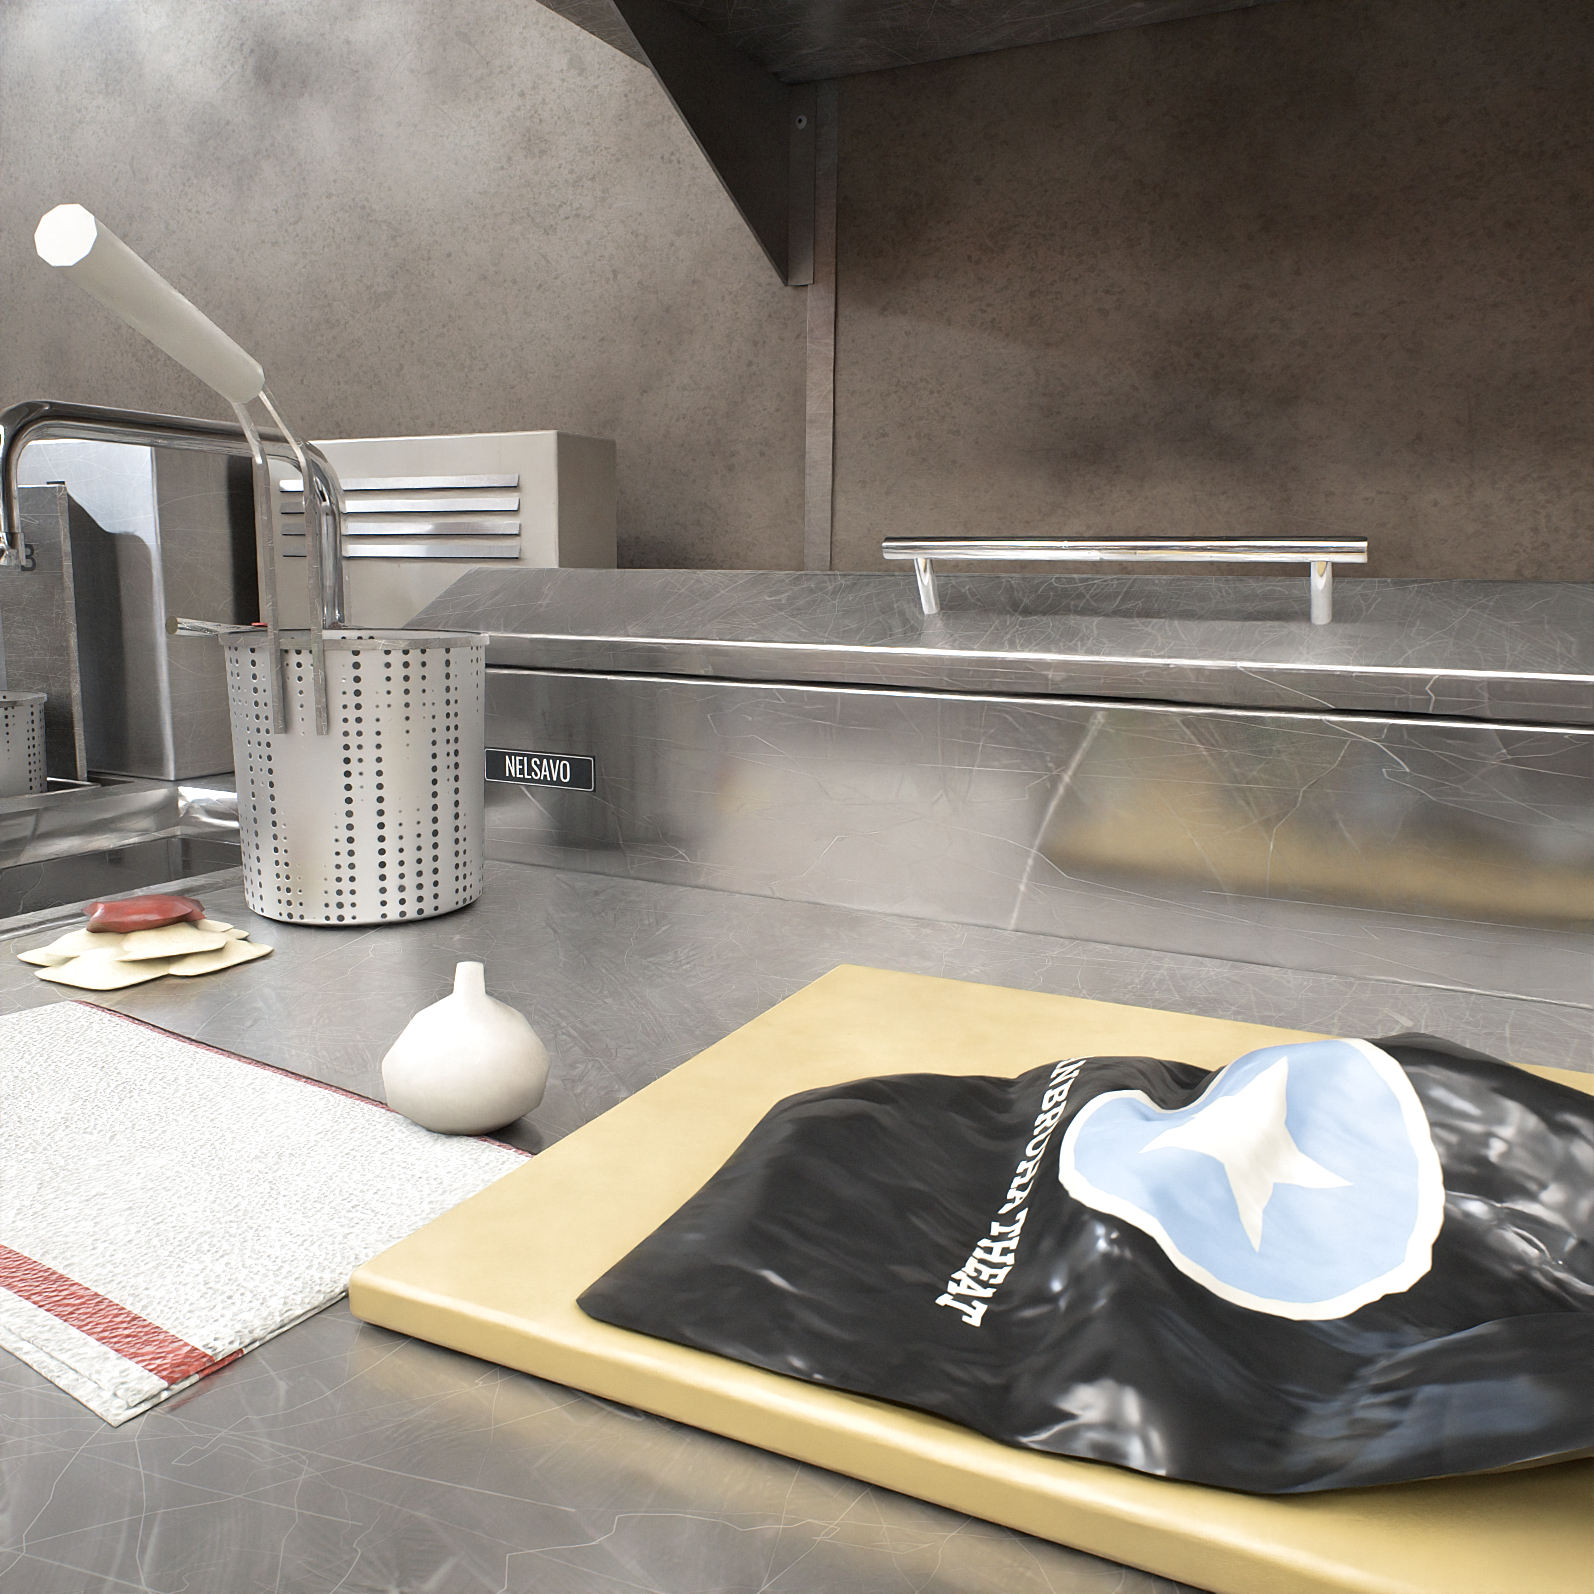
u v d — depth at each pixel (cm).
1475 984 60.9
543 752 83.3
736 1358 28.9
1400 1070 34.6
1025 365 100.6
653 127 112.0
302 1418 29.3
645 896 76.7
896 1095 39.2
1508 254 85.6
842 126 104.5
